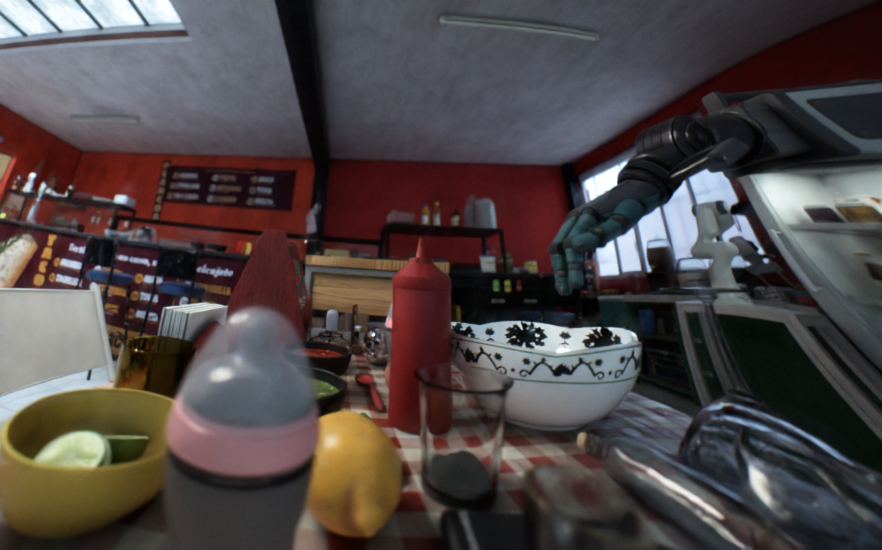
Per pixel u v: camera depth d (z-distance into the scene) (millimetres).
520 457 234
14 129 4049
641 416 289
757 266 1492
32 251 2512
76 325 566
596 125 3034
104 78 3067
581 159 3839
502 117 3134
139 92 3302
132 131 4369
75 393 202
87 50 2627
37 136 4469
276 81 2932
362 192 4419
